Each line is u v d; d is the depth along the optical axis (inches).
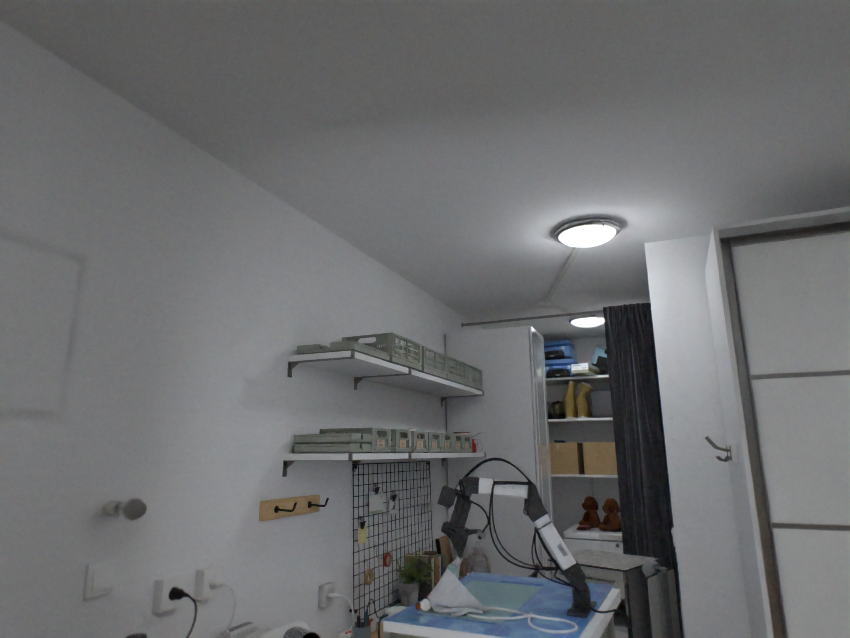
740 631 96.15
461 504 81.89
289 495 89.76
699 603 99.33
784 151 80.88
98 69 62.95
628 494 146.17
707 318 108.51
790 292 83.39
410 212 100.79
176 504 69.48
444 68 63.06
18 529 52.69
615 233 107.75
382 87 66.29
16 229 55.20
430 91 67.06
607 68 63.19
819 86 66.49
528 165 84.48
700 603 99.27
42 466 55.25
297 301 96.90
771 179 89.20
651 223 106.17
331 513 100.03
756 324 84.28
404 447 103.25
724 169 85.96
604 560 119.86
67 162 60.76
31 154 57.27
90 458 59.86
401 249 119.10
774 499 78.82
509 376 149.91
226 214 82.79
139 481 65.03
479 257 124.21
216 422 76.92
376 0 53.54
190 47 59.61
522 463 143.75
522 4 54.10
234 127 74.27
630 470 146.88
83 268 61.26
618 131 75.63
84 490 58.91
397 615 76.70
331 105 69.67
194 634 70.04
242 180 86.81
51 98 59.82
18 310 54.62
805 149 80.37
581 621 73.58
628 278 139.78
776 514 78.36
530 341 150.19
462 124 73.84
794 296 83.07
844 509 75.49
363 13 55.11
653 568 112.97
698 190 92.84
